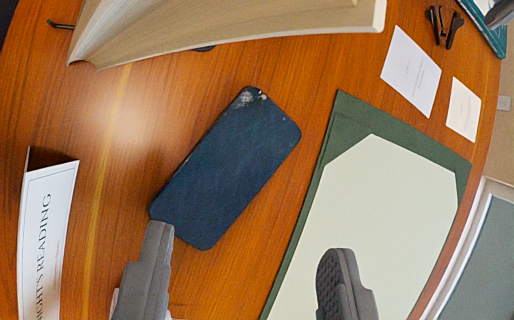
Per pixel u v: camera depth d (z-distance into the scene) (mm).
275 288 325
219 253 297
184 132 258
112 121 239
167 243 120
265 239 308
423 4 293
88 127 234
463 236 1077
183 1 55
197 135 262
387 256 369
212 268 300
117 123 240
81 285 266
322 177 304
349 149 305
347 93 289
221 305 315
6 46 192
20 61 200
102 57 166
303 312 349
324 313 128
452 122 353
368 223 340
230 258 302
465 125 366
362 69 290
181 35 74
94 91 228
